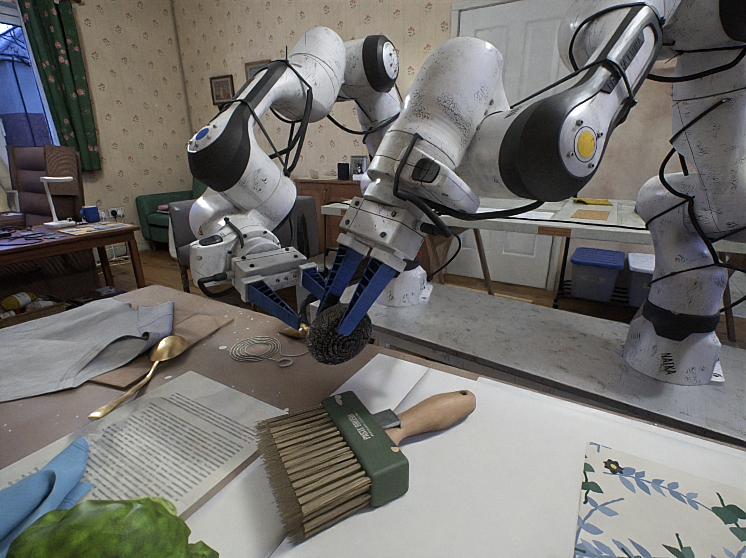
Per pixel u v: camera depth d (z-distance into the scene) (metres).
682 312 0.722
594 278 2.395
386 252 0.391
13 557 0.175
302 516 0.315
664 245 0.734
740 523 0.337
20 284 2.267
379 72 0.774
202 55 4.105
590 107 0.361
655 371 0.765
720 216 0.634
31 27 3.096
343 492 0.328
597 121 0.363
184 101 4.398
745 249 1.050
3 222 2.673
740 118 0.593
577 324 1.003
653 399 0.705
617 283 2.730
